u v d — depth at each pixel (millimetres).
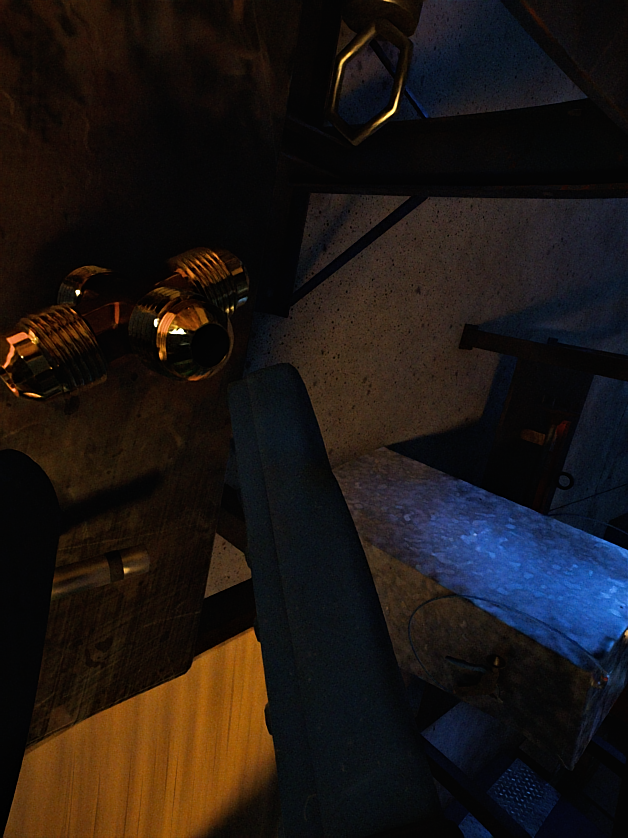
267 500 65
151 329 91
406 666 1372
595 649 1070
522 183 894
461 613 1197
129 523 153
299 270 1360
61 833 307
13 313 117
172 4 122
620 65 367
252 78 138
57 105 112
